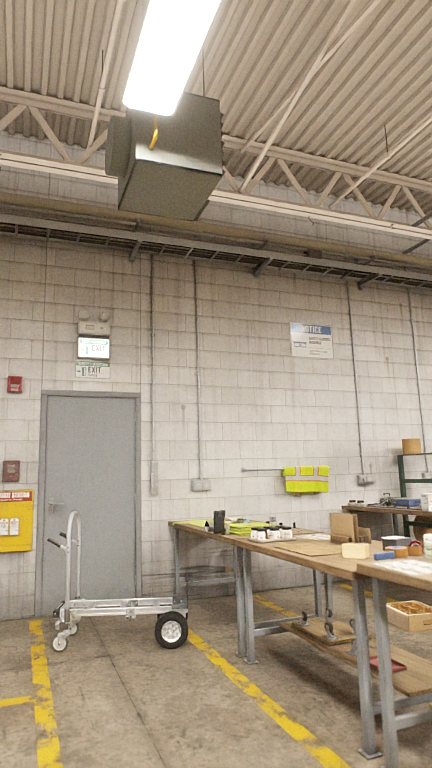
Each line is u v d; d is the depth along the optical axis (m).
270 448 5.750
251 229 6.206
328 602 3.627
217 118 3.492
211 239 5.982
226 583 5.285
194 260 5.851
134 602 4.043
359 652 2.284
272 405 5.860
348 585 5.566
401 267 6.957
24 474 4.795
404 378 6.616
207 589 5.203
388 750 2.076
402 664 2.624
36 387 4.979
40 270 5.205
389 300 6.771
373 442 6.259
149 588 5.004
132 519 5.076
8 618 4.525
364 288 6.658
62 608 3.876
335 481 5.968
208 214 6.031
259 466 5.661
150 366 5.430
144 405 5.329
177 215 3.921
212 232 5.641
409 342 6.759
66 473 4.936
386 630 2.162
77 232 5.092
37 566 4.678
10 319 5.011
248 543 3.327
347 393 6.257
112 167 3.463
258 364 5.894
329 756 2.203
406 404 6.549
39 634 4.091
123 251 5.564
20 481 4.771
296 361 6.083
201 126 3.433
